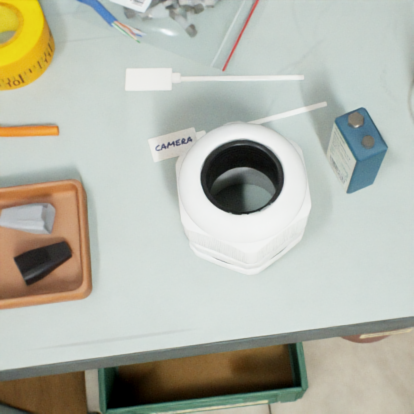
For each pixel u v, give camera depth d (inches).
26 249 15.23
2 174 15.96
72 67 16.87
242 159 14.30
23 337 14.71
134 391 42.83
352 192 15.59
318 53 16.90
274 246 13.84
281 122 16.30
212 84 16.66
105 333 14.72
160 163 16.00
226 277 15.08
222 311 14.84
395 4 17.33
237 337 14.65
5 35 17.19
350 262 15.16
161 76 16.70
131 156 16.06
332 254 15.22
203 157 13.47
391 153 16.00
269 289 14.98
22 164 16.04
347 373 44.52
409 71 16.70
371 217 15.49
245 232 13.05
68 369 15.09
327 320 14.74
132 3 16.70
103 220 15.56
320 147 16.07
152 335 14.69
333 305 14.85
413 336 45.24
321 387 44.26
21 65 16.03
